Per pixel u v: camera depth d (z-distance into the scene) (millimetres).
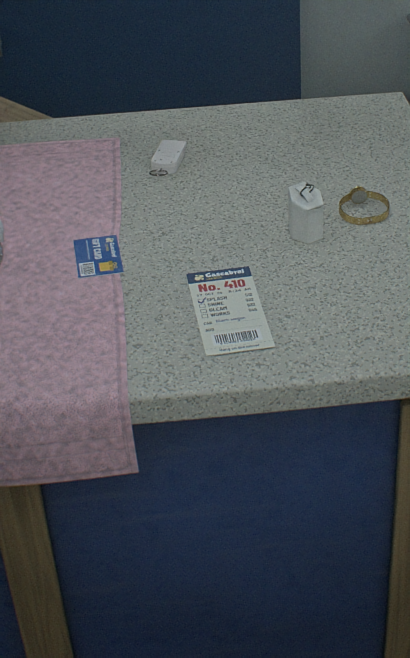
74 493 1318
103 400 1190
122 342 1271
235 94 2834
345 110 1754
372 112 1745
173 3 2706
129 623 1437
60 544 1356
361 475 1347
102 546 1364
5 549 1336
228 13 2731
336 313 1310
